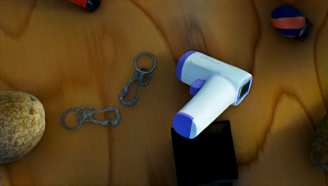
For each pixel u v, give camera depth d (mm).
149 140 750
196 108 645
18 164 745
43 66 794
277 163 731
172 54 792
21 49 805
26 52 803
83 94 777
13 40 810
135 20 813
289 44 790
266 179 724
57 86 782
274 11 770
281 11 763
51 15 822
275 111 756
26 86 784
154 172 734
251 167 731
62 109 770
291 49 787
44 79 787
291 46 788
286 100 761
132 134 754
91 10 805
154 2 822
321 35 792
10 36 813
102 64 791
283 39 793
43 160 746
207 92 677
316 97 760
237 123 753
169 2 821
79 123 762
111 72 786
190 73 732
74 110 769
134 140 751
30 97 701
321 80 769
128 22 812
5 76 791
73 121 764
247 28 801
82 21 816
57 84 784
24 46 806
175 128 647
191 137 637
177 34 802
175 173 732
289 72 775
